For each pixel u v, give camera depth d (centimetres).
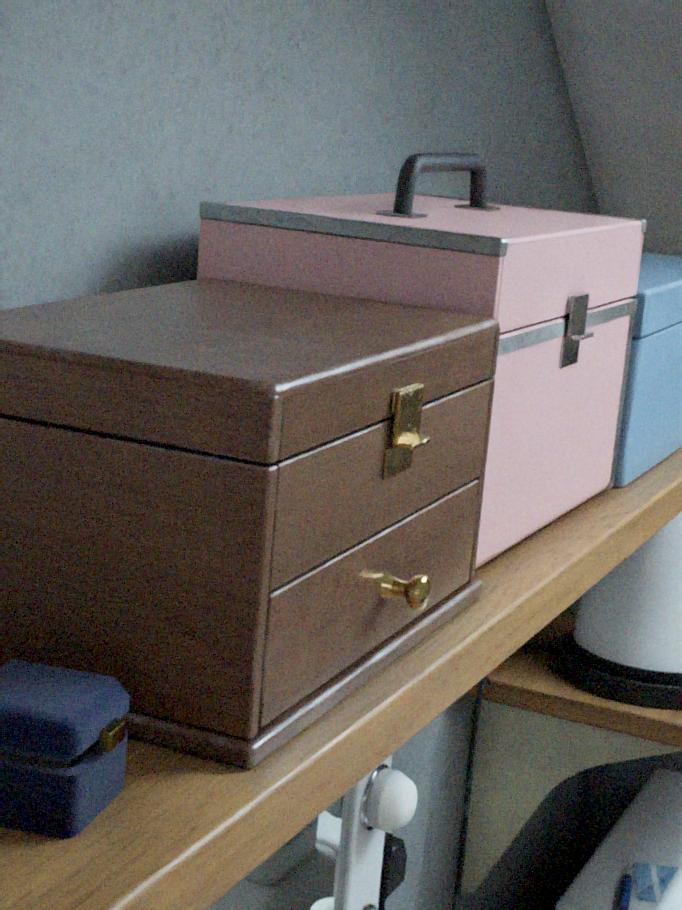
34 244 84.4
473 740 156.2
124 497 63.3
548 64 153.9
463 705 163.2
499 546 92.3
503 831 167.4
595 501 109.7
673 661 153.0
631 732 151.9
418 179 129.7
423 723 75.7
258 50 102.5
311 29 108.6
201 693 63.4
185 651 63.4
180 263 98.2
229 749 62.9
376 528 71.7
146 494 62.9
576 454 102.9
